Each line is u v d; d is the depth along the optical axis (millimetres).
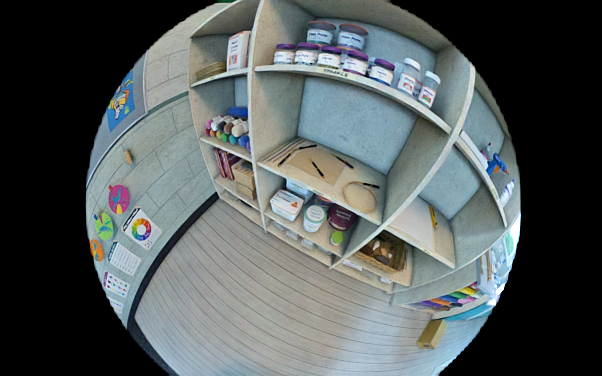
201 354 317
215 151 825
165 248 737
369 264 744
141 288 385
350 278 950
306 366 456
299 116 683
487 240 157
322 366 457
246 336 569
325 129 676
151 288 488
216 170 998
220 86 583
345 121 592
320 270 975
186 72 319
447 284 371
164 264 700
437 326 410
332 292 871
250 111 388
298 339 616
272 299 791
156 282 557
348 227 844
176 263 755
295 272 944
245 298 758
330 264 928
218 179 1013
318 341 613
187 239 919
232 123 581
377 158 635
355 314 759
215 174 1008
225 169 959
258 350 509
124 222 304
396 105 405
